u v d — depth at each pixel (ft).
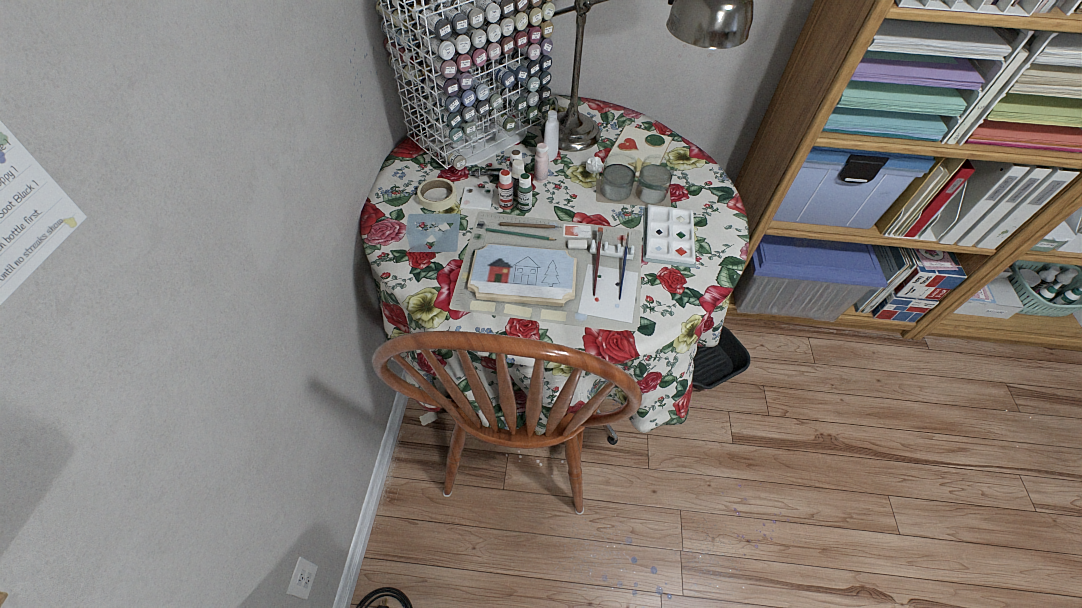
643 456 5.344
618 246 3.714
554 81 5.206
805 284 5.663
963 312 6.182
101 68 1.703
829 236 5.130
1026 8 3.427
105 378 1.836
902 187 4.712
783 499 5.119
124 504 1.976
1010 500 5.178
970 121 4.109
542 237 3.827
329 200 3.423
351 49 3.526
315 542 3.737
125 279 1.879
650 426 3.949
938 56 4.062
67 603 1.774
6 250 1.464
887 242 5.111
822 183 4.769
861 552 4.843
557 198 4.129
